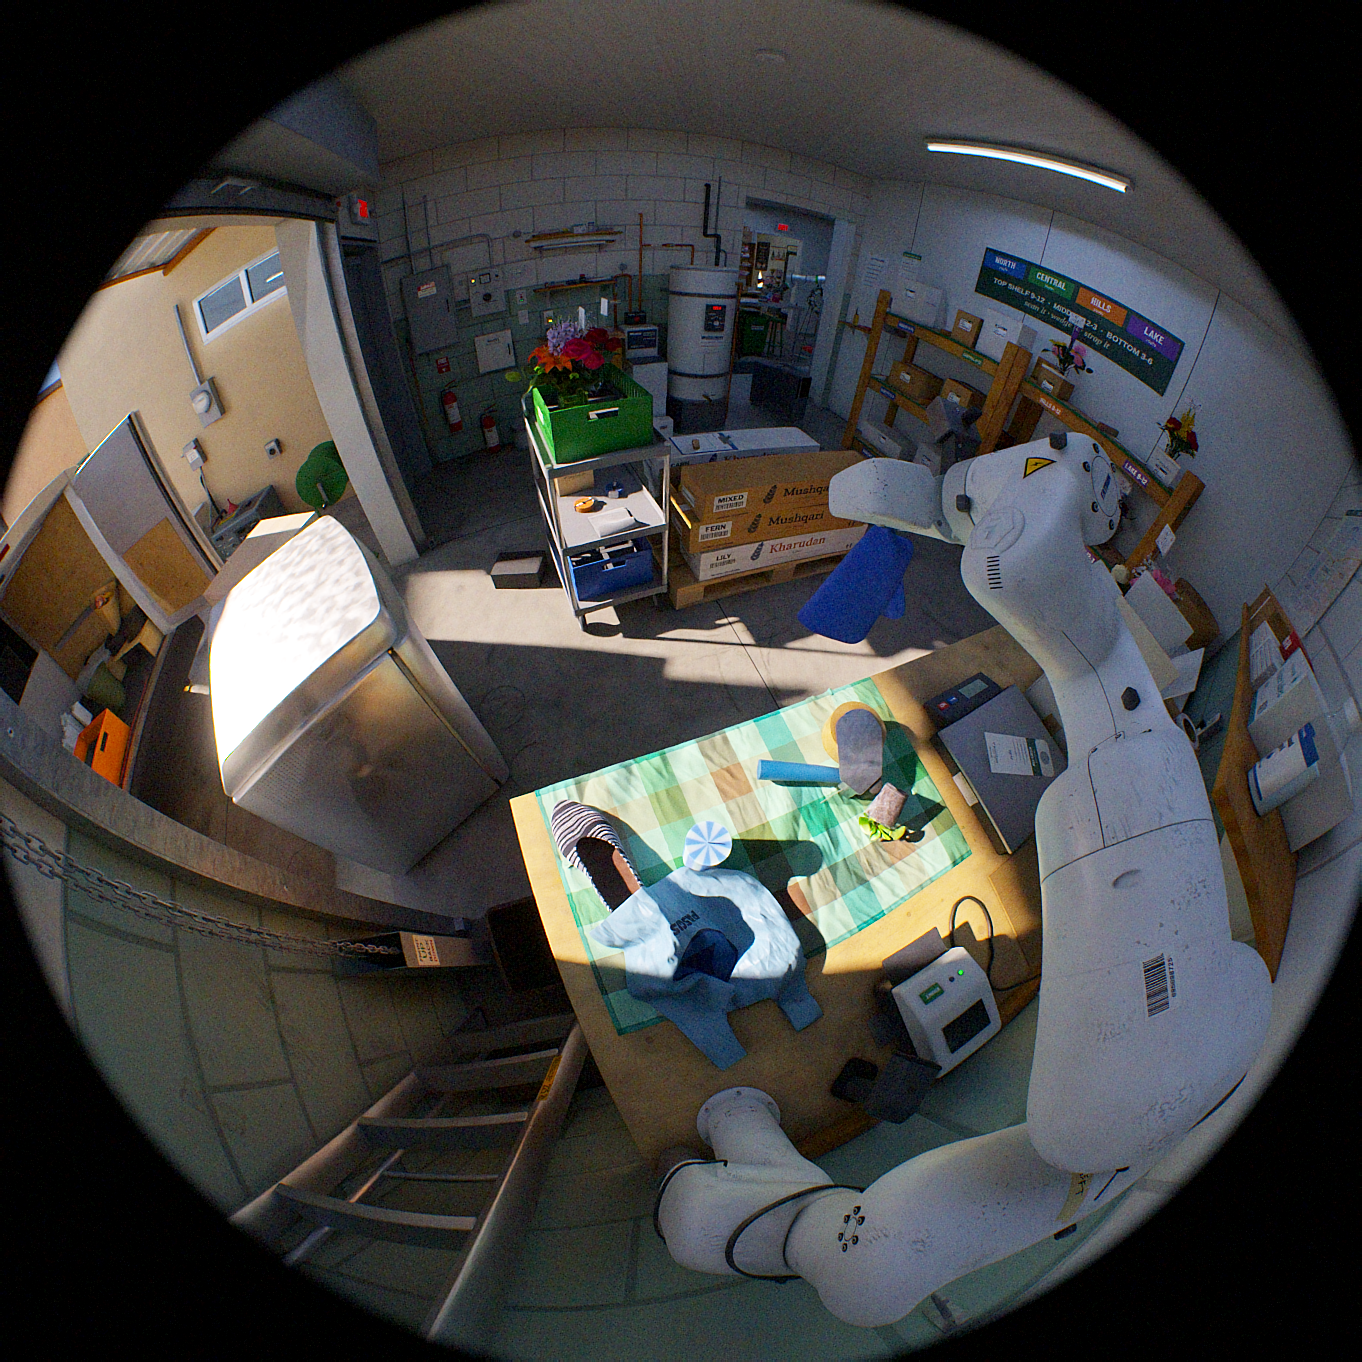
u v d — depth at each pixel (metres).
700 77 0.533
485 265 1.839
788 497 1.787
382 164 0.767
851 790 0.693
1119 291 0.823
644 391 1.301
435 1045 0.791
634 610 2.098
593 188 1.585
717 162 1.563
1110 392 1.310
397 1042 0.650
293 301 0.797
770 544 1.996
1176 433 0.916
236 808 1.313
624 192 1.676
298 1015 0.412
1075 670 0.199
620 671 1.896
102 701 0.766
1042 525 0.164
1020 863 0.642
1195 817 0.068
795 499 1.813
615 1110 0.749
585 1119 0.712
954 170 0.956
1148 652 0.504
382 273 1.482
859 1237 0.057
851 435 3.224
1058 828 0.116
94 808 0.133
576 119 0.954
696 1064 0.473
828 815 0.708
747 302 4.093
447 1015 0.948
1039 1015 0.089
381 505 1.906
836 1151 0.340
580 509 1.718
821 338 3.503
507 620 2.033
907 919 0.602
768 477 1.727
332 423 1.398
